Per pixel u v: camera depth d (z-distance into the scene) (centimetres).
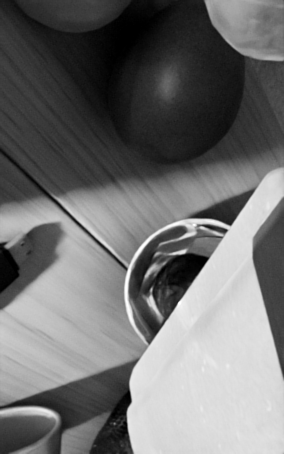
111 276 34.7
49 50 26.3
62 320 33.2
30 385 33.3
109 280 34.7
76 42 27.1
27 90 26.3
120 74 26.6
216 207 39.5
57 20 22.2
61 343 33.8
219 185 38.9
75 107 28.5
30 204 28.7
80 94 28.4
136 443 5.8
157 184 34.6
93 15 22.0
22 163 27.5
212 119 26.2
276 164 42.8
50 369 34.0
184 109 25.6
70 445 37.9
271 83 173.9
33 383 33.4
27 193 28.4
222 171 38.6
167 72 25.3
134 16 28.9
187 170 36.0
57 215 30.2
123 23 28.6
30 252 29.1
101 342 36.3
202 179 37.4
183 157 27.3
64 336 33.8
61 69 27.1
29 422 32.5
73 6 21.5
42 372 33.6
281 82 177.3
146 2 29.1
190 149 26.9
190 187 36.8
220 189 39.1
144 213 34.7
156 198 35.0
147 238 35.7
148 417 5.2
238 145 38.8
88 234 32.3
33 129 27.3
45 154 28.3
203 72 25.5
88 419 38.2
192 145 26.7
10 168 27.2
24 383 32.9
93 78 28.6
